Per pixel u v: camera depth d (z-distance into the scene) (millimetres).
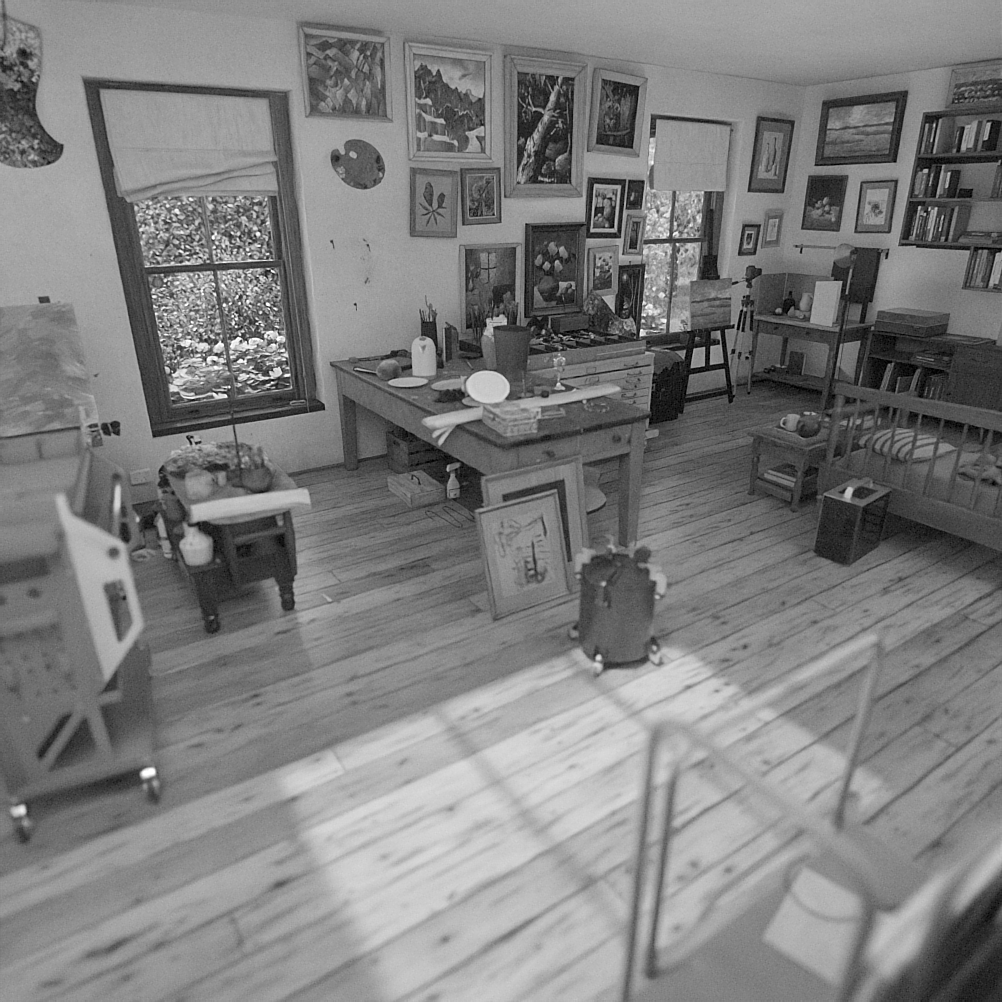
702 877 1936
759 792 957
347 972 1697
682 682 2735
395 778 2284
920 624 3095
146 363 4259
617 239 5745
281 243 4523
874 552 3739
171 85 3884
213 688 2715
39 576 2067
